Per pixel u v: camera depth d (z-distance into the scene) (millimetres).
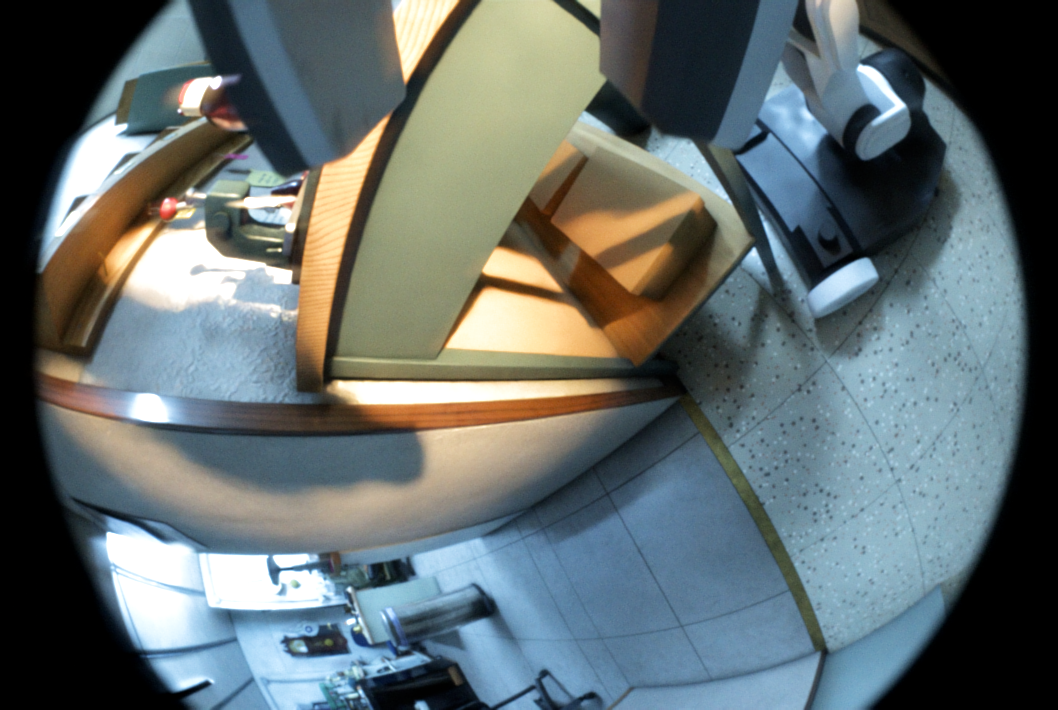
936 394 244
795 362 589
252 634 1537
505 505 970
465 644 1748
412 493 497
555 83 178
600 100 788
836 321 502
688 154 814
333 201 160
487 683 1502
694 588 685
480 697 1589
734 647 501
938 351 247
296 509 371
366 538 683
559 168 730
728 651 509
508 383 479
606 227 589
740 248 492
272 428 224
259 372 256
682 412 828
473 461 482
